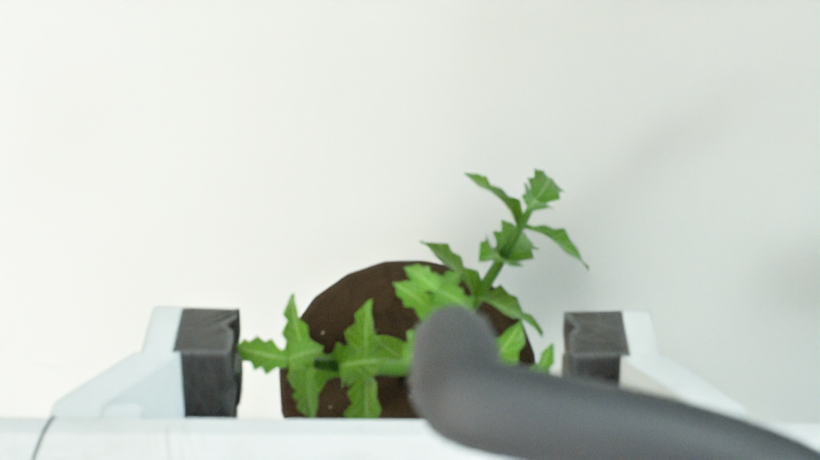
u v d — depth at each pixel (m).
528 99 0.454
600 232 0.458
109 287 0.448
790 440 0.146
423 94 0.452
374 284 0.353
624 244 0.459
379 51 0.450
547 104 0.455
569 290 0.459
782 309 0.464
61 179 0.445
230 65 0.447
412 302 0.283
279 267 0.451
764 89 0.460
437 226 0.454
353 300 0.352
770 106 0.460
